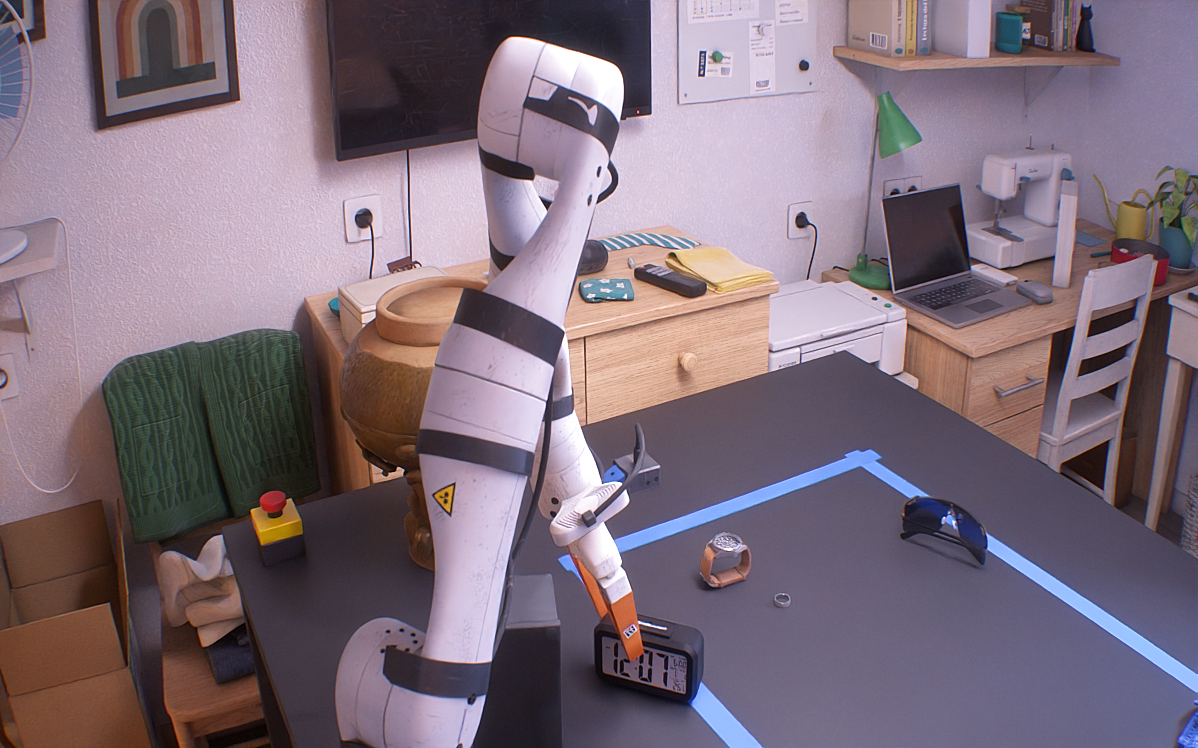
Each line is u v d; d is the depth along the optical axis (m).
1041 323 2.409
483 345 0.762
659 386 2.070
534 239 0.786
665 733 1.182
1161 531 2.970
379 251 2.195
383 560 1.510
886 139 2.506
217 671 1.792
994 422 2.422
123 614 1.869
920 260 2.593
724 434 1.829
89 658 1.727
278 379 1.998
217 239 2.020
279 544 1.497
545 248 0.774
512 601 1.037
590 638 1.343
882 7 2.410
